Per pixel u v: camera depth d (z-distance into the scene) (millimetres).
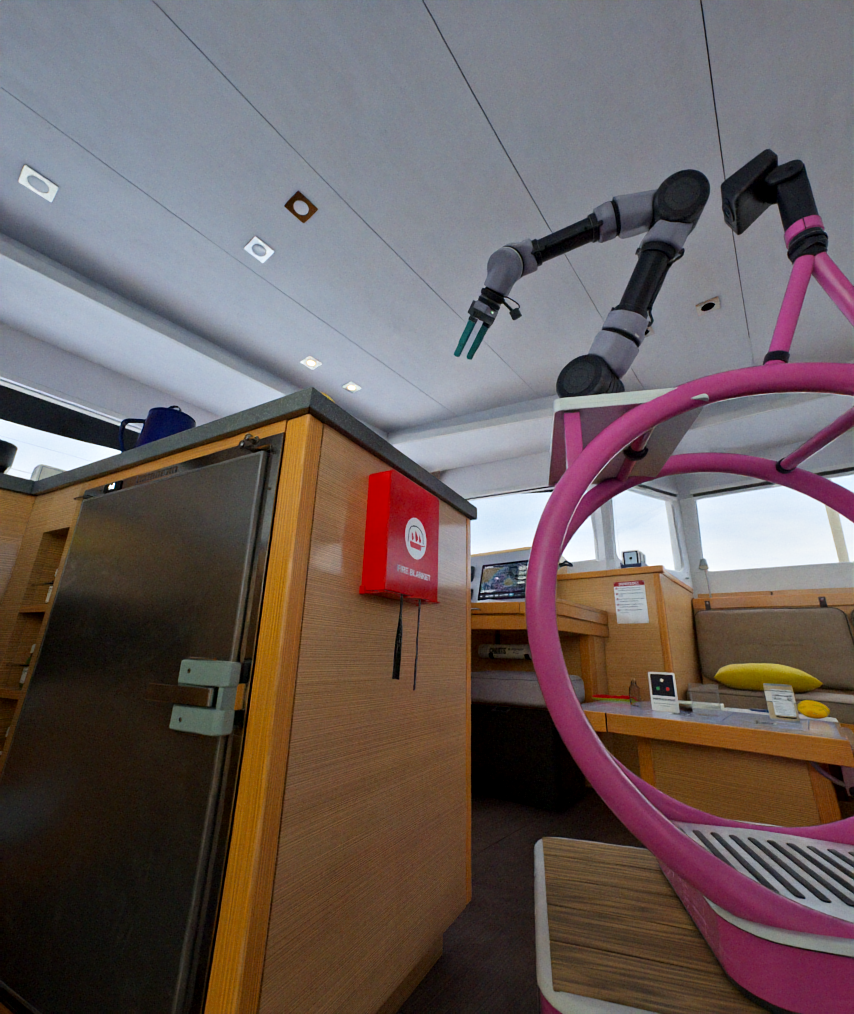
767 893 547
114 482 899
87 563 847
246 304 1939
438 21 1098
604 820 1626
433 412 2778
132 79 1215
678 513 2984
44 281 1690
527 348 2211
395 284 1839
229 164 1403
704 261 1721
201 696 543
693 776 1381
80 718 716
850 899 599
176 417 1088
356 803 653
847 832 796
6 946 645
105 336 1971
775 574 2633
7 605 989
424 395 2603
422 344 2188
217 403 2483
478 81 1203
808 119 1288
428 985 803
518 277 1131
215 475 720
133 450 882
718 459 1024
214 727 528
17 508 1055
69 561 884
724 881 550
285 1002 514
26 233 1634
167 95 1244
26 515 1065
